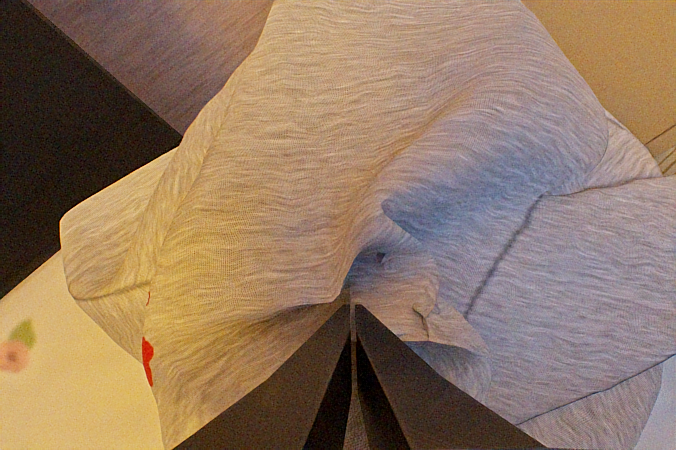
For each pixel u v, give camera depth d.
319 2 0.167
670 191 0.157
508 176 0.131
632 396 0.136
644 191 0.155
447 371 0.127
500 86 0.131
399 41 0.162
